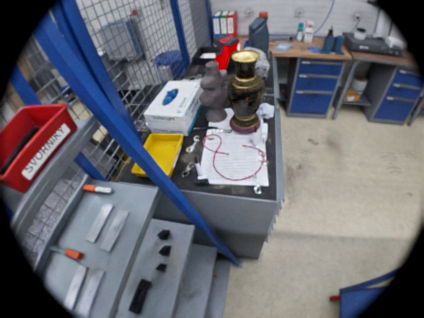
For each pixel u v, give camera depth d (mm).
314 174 1925
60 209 1481
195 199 822
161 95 1055
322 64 1951
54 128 346
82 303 406
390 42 1671
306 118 2506
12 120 373
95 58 665
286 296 1264
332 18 2041
